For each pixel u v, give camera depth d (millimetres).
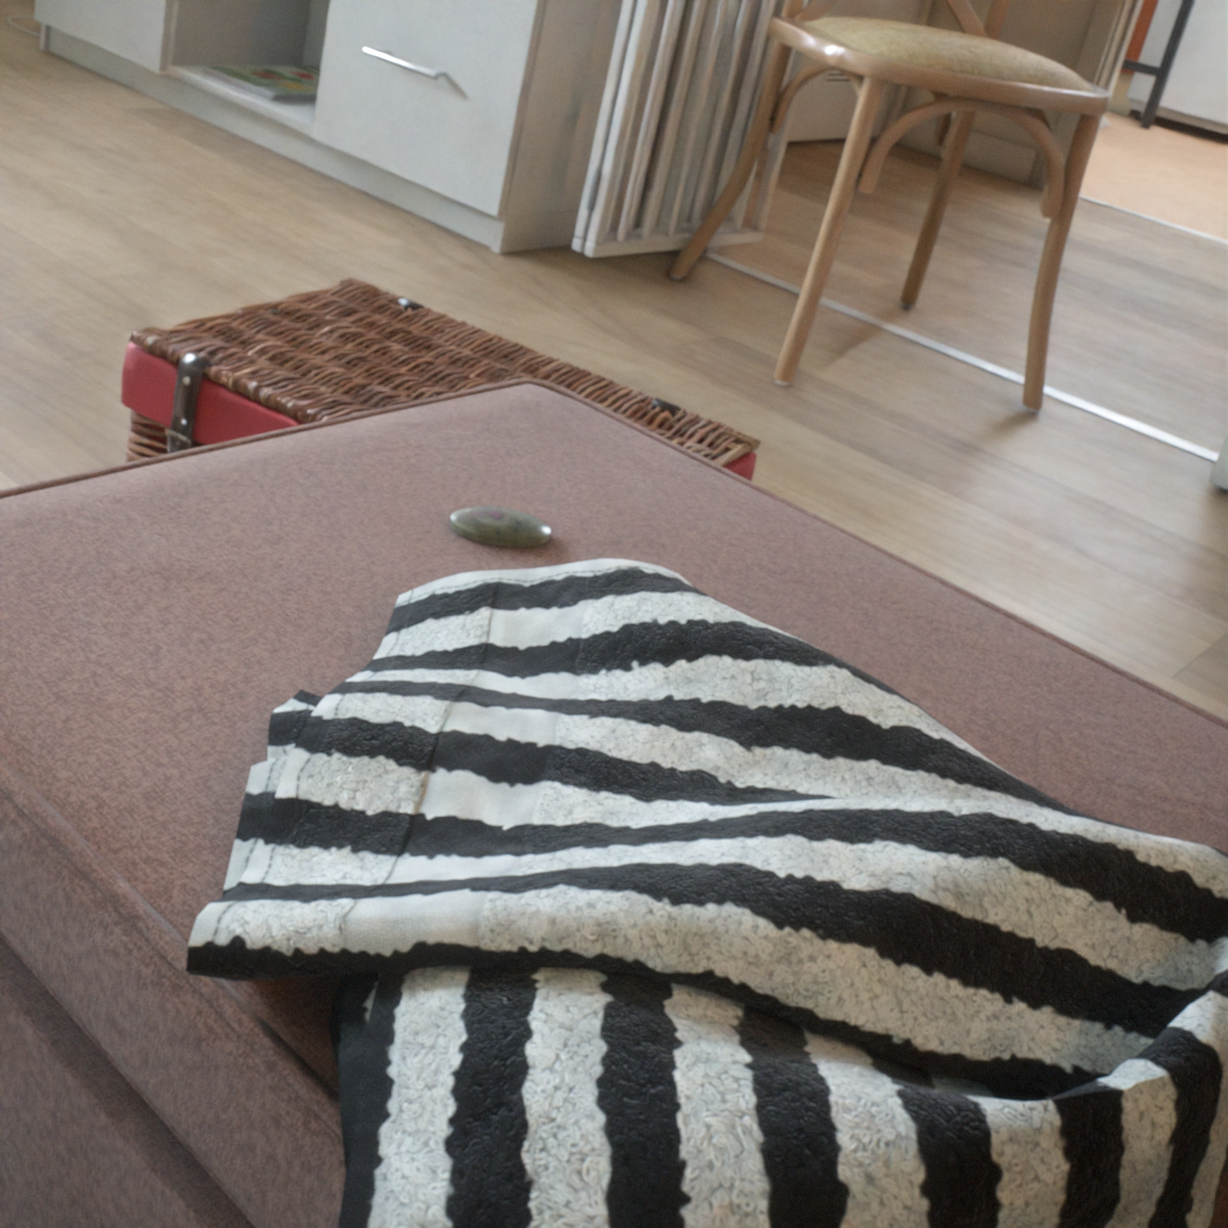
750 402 1974
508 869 355
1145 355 2547
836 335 2327
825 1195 279
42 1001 422
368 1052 314
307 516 573
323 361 1299
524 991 321
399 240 2376
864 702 414
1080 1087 301
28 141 2523
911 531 1677
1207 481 2011
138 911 374
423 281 2202
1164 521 1846
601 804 382
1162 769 515
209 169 2566
